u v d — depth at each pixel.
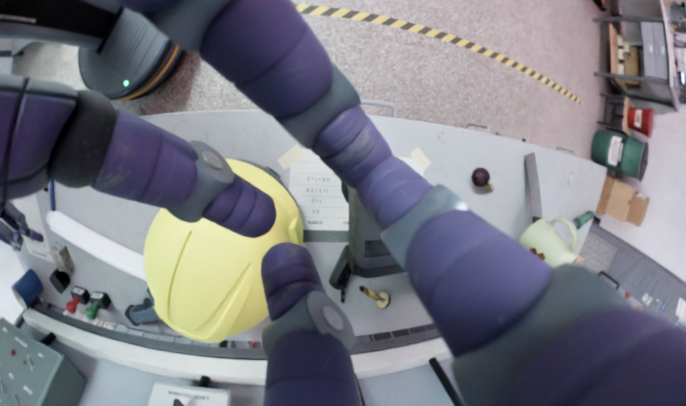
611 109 1.607
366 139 0.066
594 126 1.603
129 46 0.590
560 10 1.116
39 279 0.267
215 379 0.334
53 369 0.131
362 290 0.443
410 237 0.052
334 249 0.410
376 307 0.483
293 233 0.302
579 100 1.450
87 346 0.255
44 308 0.269
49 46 0.491
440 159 0.392
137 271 0.303
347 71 1.084
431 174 0.399
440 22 1.063
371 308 0.481
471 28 1.100
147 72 0.662
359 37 1.031
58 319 0.277
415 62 1.127
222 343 0.481
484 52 1.167
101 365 0.258
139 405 0.230
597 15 1.168
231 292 0.217
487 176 0.391
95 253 0.269
